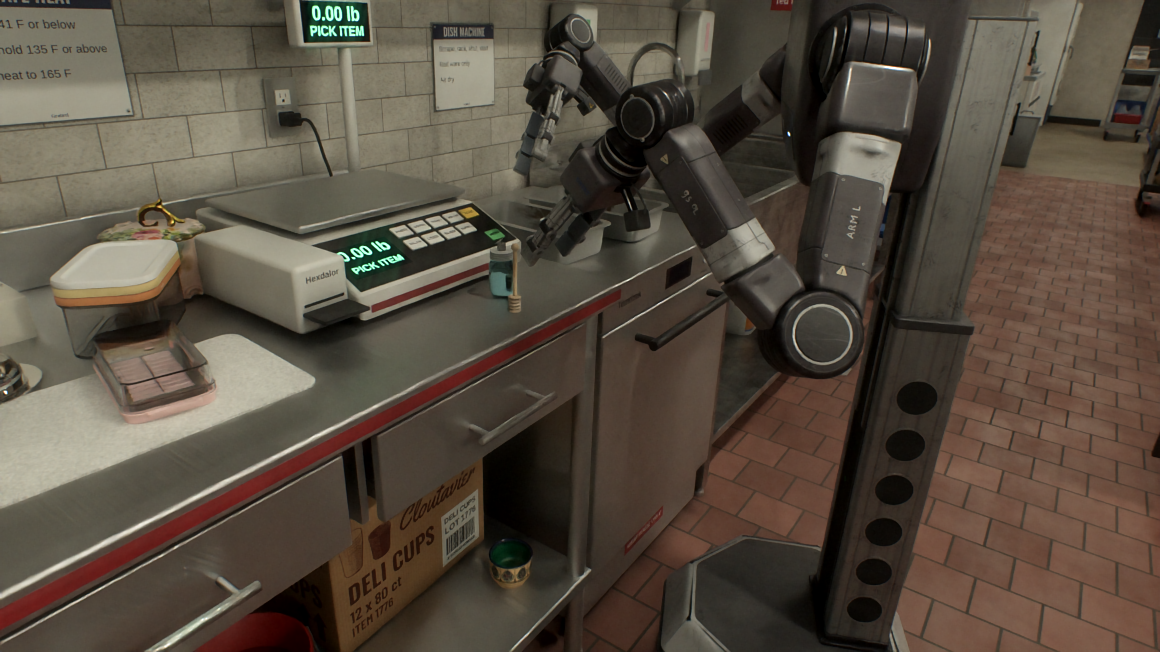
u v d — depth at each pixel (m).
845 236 0.787
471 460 1.028
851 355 0.776
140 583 0.655
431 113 1.787
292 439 0.767
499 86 1.965
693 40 2.648
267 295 0.996
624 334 1.432
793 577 1.494
